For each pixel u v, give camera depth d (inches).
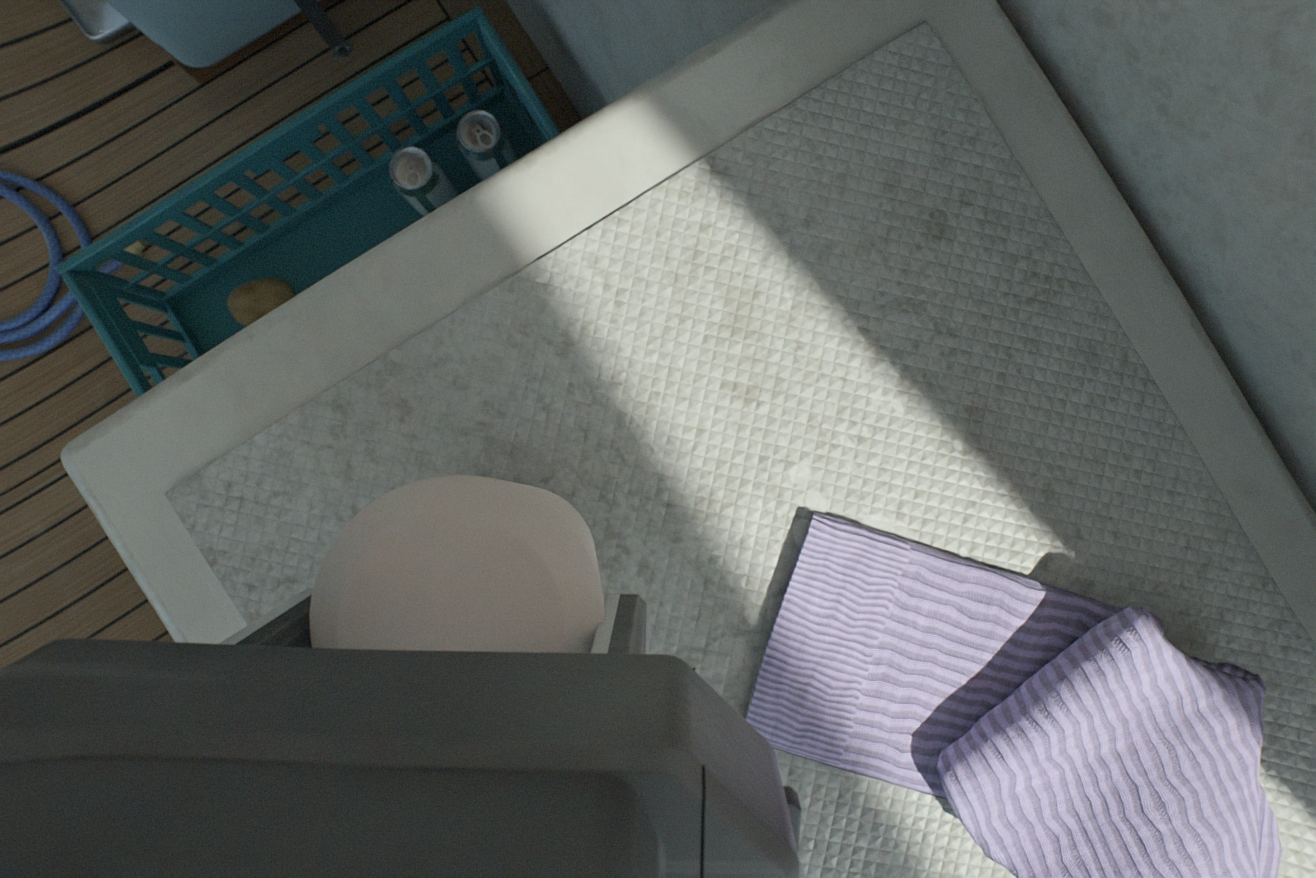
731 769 3.82
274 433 9.97
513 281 10.16
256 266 45.33
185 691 3.85
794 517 10.31
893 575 10.08
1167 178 10.20
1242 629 10.62
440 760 3.50
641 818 3.44
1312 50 7.78
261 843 2.98
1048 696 9.57
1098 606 10.33
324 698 3.85
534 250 10.24
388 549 5.80
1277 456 10.79
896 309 10.43
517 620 5.84
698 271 10.29
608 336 10.21
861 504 10.36
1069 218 10.63
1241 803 9.45
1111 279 10.65
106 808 3.15
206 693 3.84
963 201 10.50
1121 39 9.56
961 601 10.15
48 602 44.82
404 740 3.54
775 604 10.27
